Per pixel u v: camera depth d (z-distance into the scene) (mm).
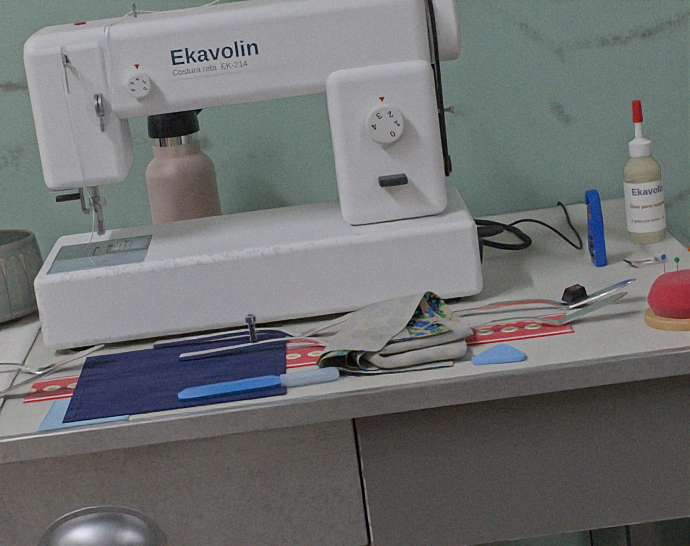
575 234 1681
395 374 1316
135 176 1814
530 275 1552
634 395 1322
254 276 1469
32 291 1597
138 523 1322
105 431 1283
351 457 1324
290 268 1469
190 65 1462
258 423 1286
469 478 1334
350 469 1327
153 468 1320
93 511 1325
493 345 1357
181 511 1330
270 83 1469
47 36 1459
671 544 1940
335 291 1475
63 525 1323
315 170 1819
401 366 1320
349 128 1471
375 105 1467
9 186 1811
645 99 1814
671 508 1347
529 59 1799
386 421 1320
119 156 1480
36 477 1319
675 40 1799
